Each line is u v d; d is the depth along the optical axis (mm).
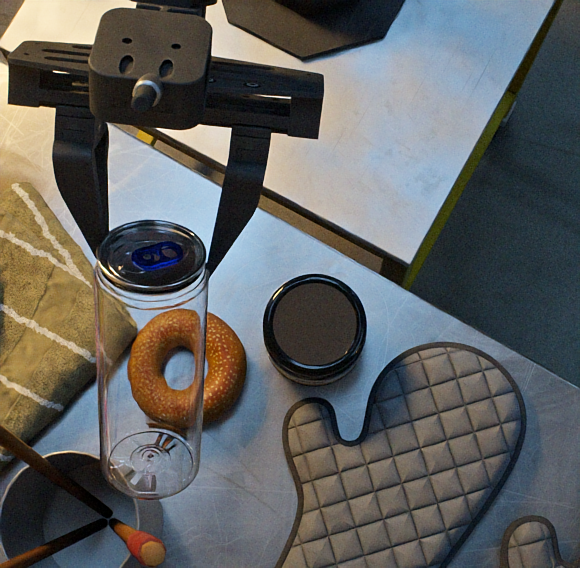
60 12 1234
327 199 1193
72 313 1032
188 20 514
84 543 1032
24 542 959
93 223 617
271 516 1038
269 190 1197
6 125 1106
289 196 1195
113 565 1028
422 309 1069
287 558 1012
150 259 610
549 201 2010
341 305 994
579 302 1978
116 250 615
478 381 1029
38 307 1038
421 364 1033
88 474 1043
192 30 509
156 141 1853
